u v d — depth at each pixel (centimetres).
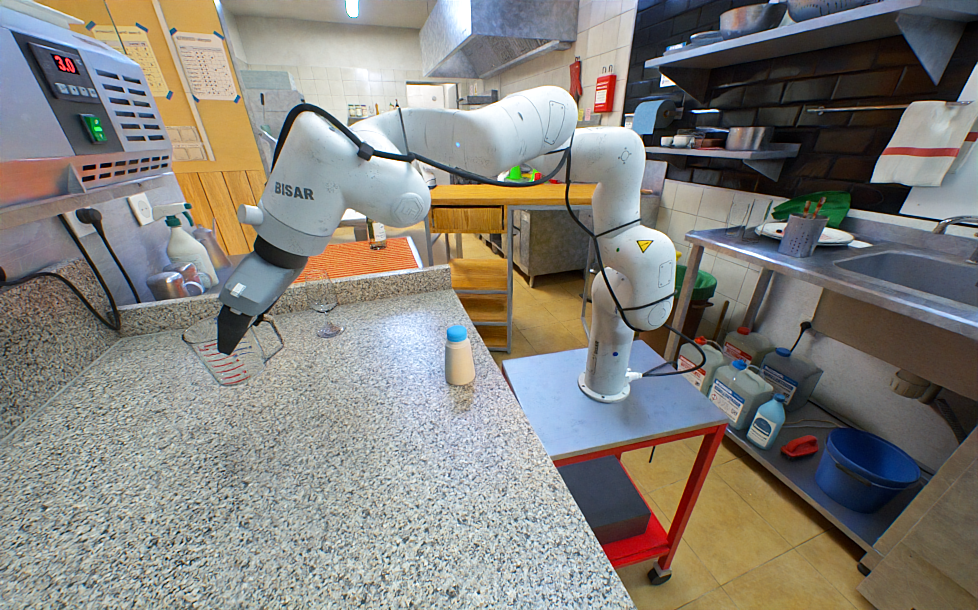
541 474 49.3
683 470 146.4
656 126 217.3
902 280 123.3
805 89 152.0
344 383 67.7
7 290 60.4
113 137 57.2
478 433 56.1
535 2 275.6
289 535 42.2
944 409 123.9
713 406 80.2
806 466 133.8
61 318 69.1
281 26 493.4
